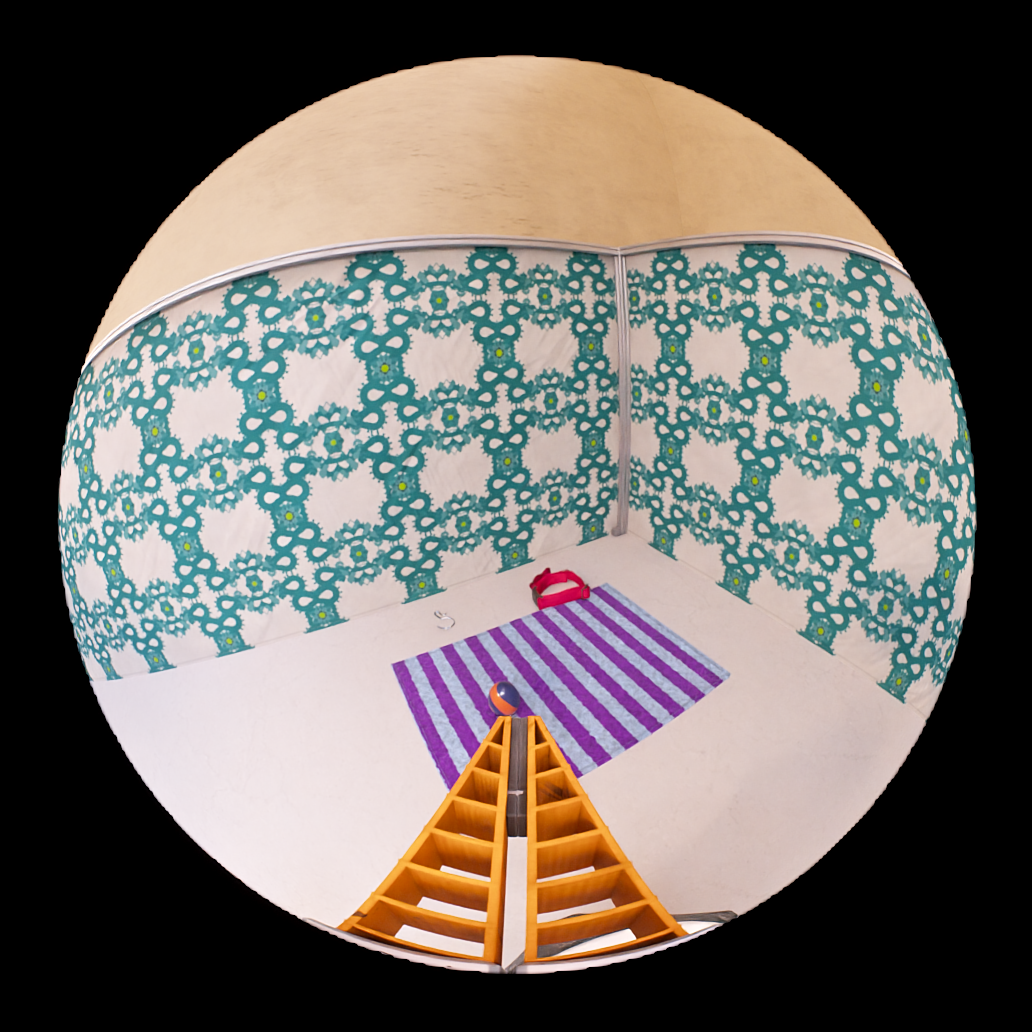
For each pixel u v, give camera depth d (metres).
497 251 0.651
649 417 0.853
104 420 0.393
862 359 0.399
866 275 0.324
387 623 0.760
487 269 0.657
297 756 0.467
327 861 0.315
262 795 0.388
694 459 0.772
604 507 0.986
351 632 0.735
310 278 0.525
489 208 0.671
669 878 0.289
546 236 0.746
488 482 0.813
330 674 0.631
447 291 0.641
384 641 0.712
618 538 1.007
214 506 0.570
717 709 0.512
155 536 0.519
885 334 0.342
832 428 0.487
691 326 0.676
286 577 0.676
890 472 0.406
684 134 0.676
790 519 0.600
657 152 0.754
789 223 0.594
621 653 0.645
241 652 0.666
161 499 0.511
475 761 0.077
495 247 0.646
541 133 0.628
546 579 0.826
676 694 0.549
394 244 0.550
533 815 0.061
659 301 0.722
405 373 0.662
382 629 0.744
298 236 0.535
